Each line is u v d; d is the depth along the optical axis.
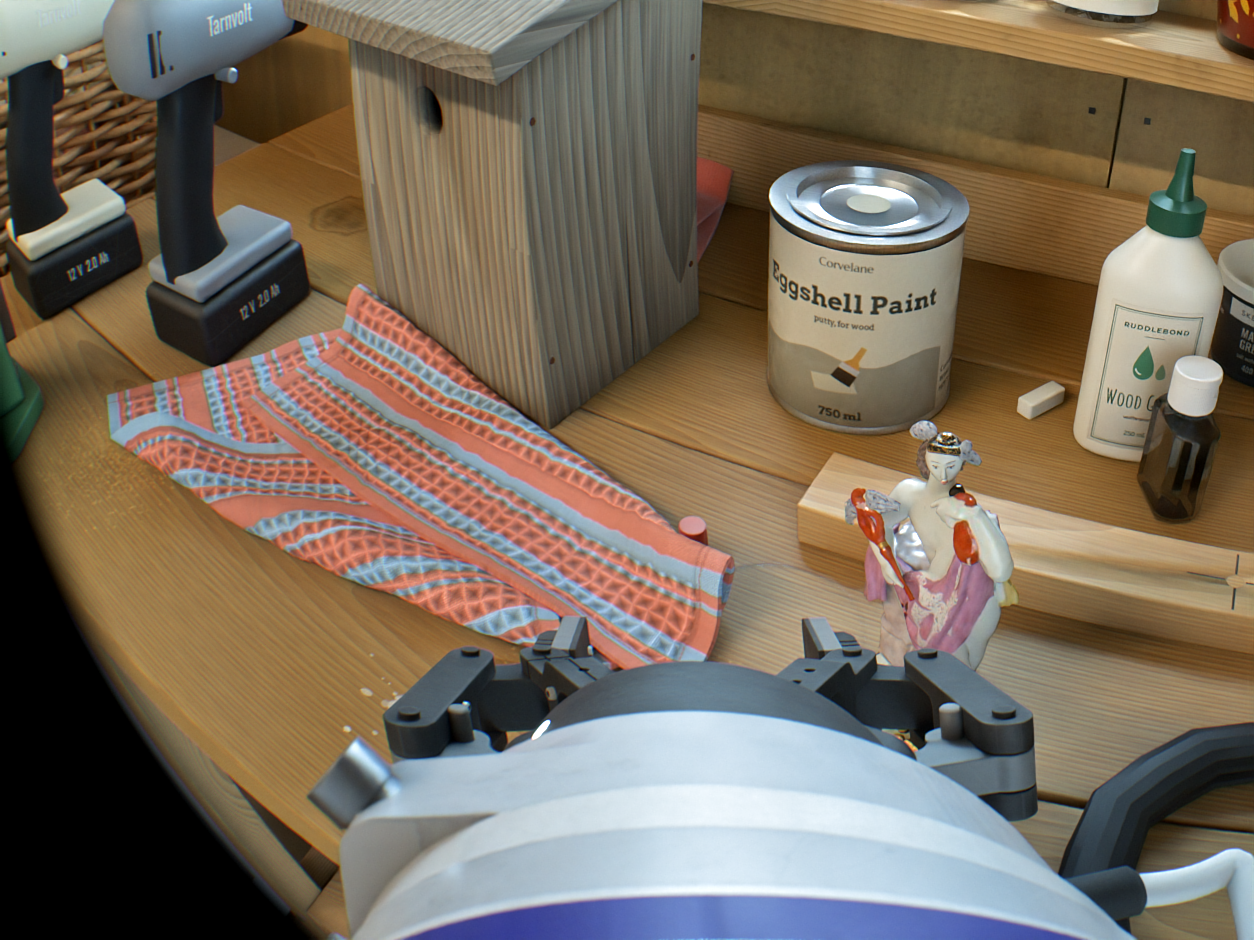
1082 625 0.407
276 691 0.245
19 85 0.345
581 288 0.474
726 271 0.658
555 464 0.416
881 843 0.068
